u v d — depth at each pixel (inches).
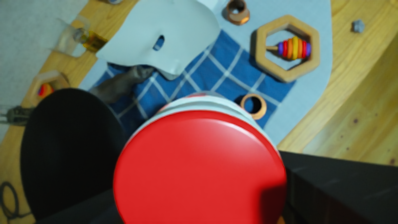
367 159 38.78
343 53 12.78
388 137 37.87
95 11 19.05
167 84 14.49
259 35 12.02
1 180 21.47
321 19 12.18
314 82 11.98
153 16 13.69
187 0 13.10
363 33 12.47
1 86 17.91
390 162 37.12
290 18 11.60
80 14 19.66
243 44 13.40
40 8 16.25
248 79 13.06
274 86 12.58
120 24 17.90
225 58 13.59
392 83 38.62
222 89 13.44
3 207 21.07
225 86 13.41
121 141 3.60
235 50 13.46
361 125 39.96
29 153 4.33
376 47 12.13
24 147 4.41
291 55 11.60
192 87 13.99
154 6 13.46
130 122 14.98
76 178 3.81
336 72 12.82
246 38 13.39
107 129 3.69
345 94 12.52
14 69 18.07
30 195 4.22
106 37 18.18
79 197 3.76
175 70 13.46
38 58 19.67
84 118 3.88
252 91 12.92
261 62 11.85
